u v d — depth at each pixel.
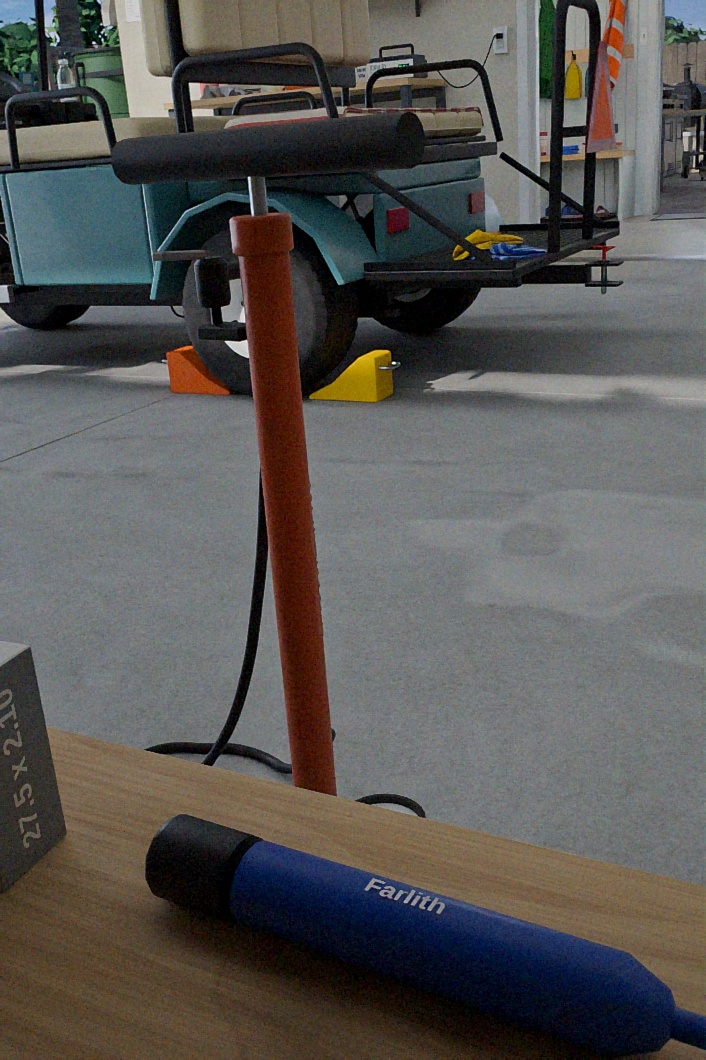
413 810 0.971
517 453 2.153
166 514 1.941
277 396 0.730
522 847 0.462
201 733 1.192
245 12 2.753
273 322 0.713
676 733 1.122
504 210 5.326
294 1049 0.367
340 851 0.469
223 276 0.743
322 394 2.732
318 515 1.875
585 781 1.051
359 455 2.222
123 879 0.461
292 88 5.271
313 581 0.786
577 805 1.015
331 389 2.715
